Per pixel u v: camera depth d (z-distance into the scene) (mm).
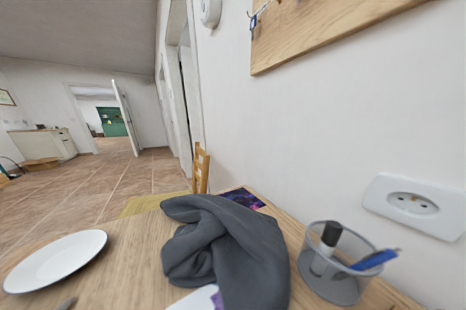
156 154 3321
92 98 6434
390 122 177
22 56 2345
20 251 248
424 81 149
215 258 205
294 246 256
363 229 227
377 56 175
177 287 193
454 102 137
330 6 192
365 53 183
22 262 210
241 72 417
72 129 3032
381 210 194
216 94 597
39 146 2434
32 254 223
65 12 1396
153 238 274
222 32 461
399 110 168
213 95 626
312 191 293
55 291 189
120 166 2458
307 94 260
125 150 3777
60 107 2836
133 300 180
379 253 146
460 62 130
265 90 349
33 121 2727
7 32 1709
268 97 345
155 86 3493
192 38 673
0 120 2159
